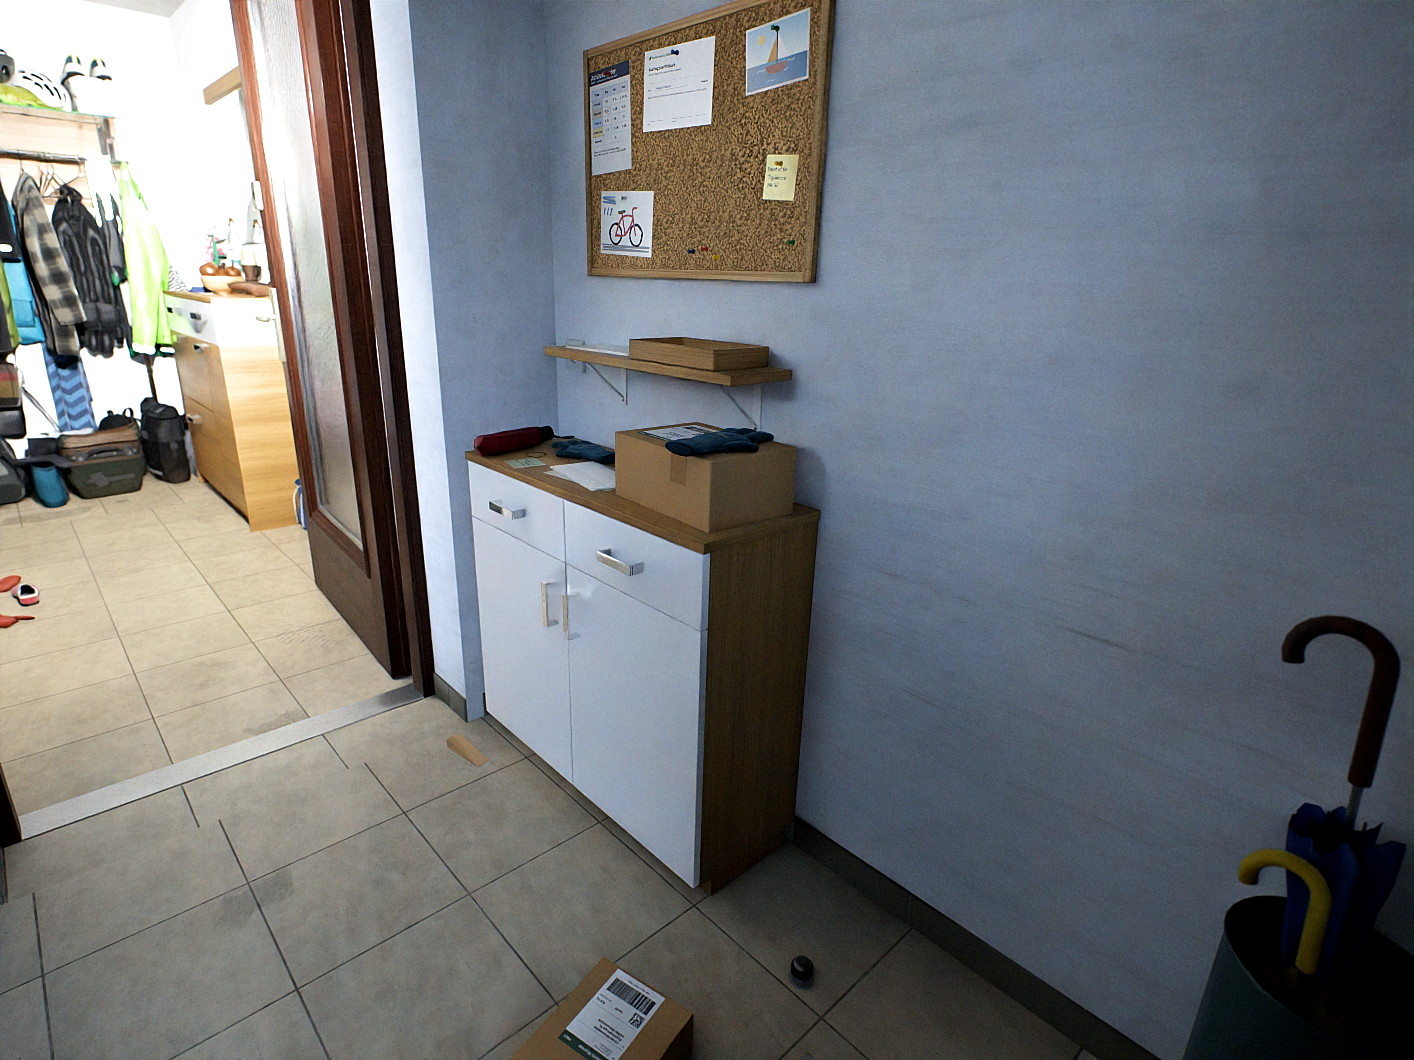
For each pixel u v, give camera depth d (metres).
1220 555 0.987
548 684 1.786
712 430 1.522
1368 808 0.925
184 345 3.914
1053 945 1.283
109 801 1.787
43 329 4.207
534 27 1.782
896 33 1.167
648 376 1.774
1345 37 0.805
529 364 1.996
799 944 1.459
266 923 1.474
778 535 1.400
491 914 1.508
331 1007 1.310
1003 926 1.350
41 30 3.923
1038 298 1.090
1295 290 0.877
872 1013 1.326
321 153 1.924
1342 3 0.802
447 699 2.213
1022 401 1.137
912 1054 1.257
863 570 1.422
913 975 1.400
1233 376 0.938
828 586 1.493
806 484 1.483
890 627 1.402
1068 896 1.244
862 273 1.296
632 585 1.447
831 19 1.232
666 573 1.360
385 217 1.849
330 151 1.869
